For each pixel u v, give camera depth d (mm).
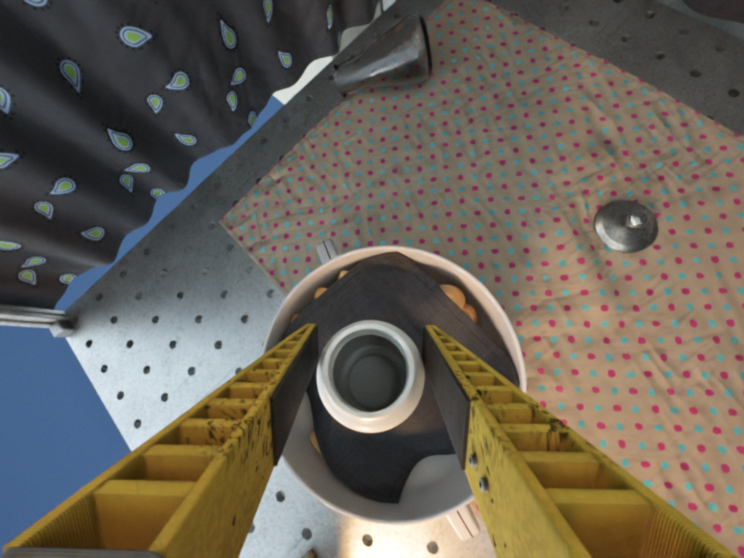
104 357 431
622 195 366
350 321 295
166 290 439
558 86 411
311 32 449
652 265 344
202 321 419
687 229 346
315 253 414
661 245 347
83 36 297
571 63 416
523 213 381
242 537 58
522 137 403
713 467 295
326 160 444
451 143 418
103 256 449
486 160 404
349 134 448
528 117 408
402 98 447
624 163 373
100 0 280
